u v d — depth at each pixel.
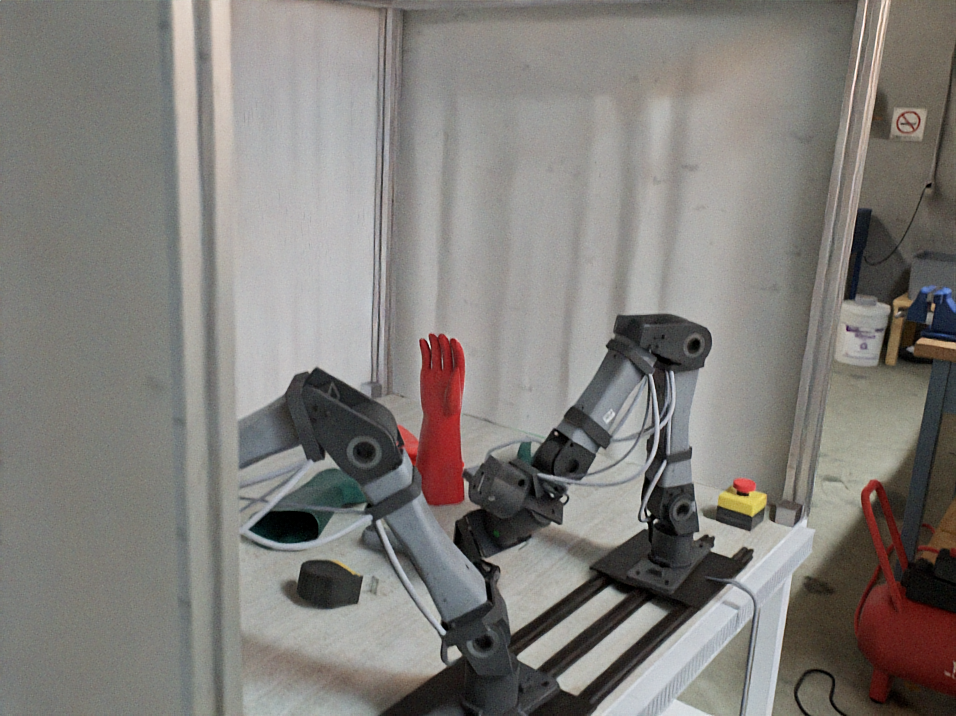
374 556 1.526
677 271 1.852
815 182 1.664
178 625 0.579
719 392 1.849
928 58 5.997
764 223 1.732
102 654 0.651
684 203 1.818
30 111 0.587
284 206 2.035
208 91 0.523
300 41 1.984
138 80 0.505
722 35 1.718
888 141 6.221
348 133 2.147
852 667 2.588
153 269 0.528
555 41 1.931
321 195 2.121
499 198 2.089
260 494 1.743
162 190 0.509
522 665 1.184
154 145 0.507
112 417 0.586
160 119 0.501
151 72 0.497
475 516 1.392
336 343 2.253
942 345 2.508
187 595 0.584
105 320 0.571
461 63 2.084
